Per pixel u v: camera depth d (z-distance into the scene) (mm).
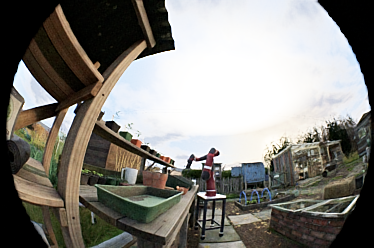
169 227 188
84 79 192
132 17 286
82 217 620
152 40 414
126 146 725
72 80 179
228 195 4302
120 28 335
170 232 171
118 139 579
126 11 250
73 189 119
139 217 190
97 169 524
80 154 161
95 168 508
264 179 4093
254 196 3661
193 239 980
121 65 280
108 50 439
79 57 125
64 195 92
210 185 1460
